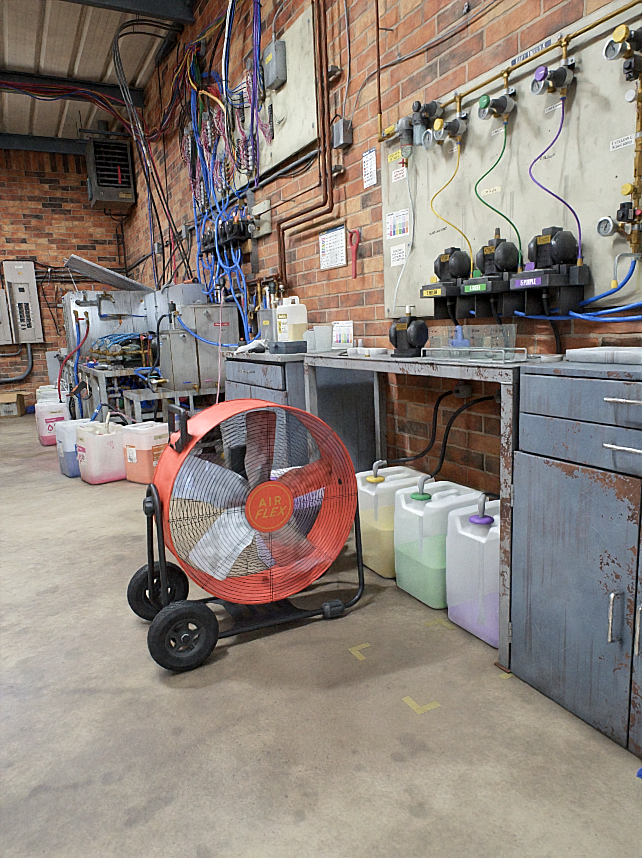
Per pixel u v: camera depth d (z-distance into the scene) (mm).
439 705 1536
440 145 2271
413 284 2528
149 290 5958
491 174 2060
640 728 1307
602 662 1376
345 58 2855
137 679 1715
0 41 5248
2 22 4934
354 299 3056
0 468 4592
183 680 1699
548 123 1827
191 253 5532
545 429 1441
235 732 1471
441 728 1451
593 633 1389
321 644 1856
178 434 1823
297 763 1357
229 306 4358
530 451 1492
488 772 1304
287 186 3580
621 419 1255
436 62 2300
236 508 1956
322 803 1241
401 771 1318
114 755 1410
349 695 1596
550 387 1411
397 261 2608
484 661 1724
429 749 1382
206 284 4972
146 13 4498
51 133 7592
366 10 2658
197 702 1596
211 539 1801
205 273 5229
